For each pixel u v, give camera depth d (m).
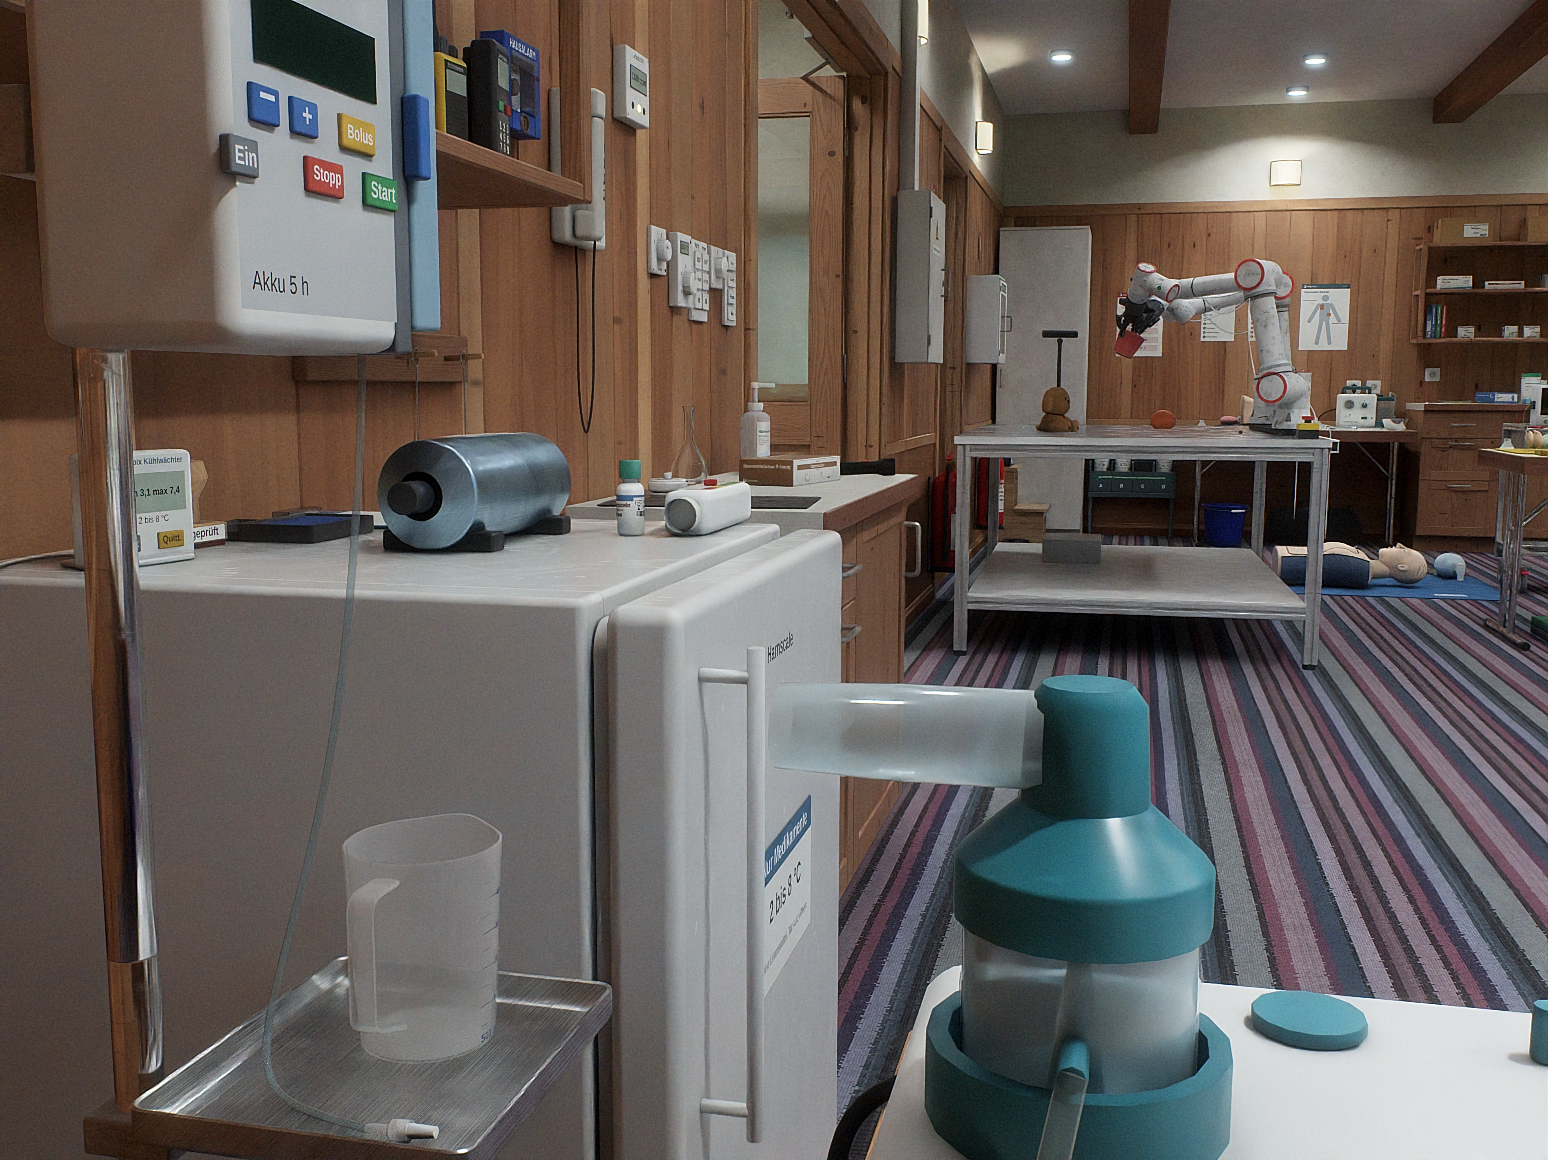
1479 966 2.532
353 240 0.675
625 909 0.954
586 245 2.332
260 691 0.998
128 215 0.595
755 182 3.400
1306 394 5.491
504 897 0.974
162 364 1.366
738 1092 1.109
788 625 1.221
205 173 0.584
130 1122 0.733
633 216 2.631
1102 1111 0.273
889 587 3.016
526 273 2.177
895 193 5.476
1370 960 2.557
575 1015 0.850
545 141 2.230
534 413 2.224
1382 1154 0.289
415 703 0.971
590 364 2.447
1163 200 9.673
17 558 1.149
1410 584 7.449
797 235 5.760
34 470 1.211
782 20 5.669
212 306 0.591
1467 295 9.315
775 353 5.840
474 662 0.957
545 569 1.090
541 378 2.246
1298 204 9.474
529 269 2.187
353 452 1.708
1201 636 5.900
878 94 5.149
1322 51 7.971
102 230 0.598
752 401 3.442
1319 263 9.497
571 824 0.956
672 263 2.831
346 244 0.669
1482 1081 0.320
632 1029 0.964
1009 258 9.384
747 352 3.414
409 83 0.722
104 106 0.591
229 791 1.014
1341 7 7.052
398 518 1.187
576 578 1.039
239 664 0.999
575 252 2.315
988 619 6.317
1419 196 9.301
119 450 0.702
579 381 2.338
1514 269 9.233
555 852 0.961
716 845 1.024
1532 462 5.448
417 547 1.195
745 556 1.212
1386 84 8.828
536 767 0.956
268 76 0.605
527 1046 0.810
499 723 0.959
